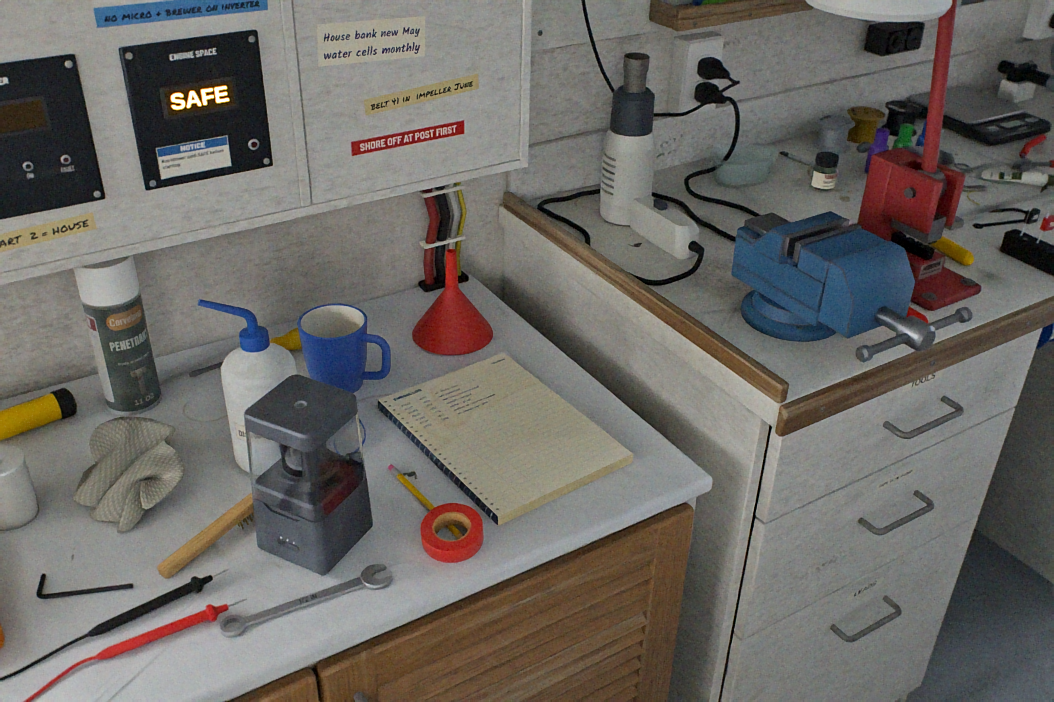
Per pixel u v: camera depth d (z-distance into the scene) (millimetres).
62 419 1247
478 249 1578
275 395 993
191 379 1324
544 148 1535
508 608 1095
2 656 945
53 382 1311
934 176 1302
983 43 2007
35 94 984
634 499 1148
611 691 1292
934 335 1125
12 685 918
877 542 1451
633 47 1554
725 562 1319
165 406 1274
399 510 1124
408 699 1082
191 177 1105
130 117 1048
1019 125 1826
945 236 1497
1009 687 1940
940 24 1232
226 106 1086
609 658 1261
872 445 1312
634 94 1407
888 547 1477
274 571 1042
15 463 1058
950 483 1487
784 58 1736
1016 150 1790
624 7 1496
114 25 998
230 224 1159
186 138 1082
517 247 1560
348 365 1266
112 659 945
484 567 1054
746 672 1423
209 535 1057
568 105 1540
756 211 1555
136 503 1094
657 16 1510
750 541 1297
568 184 1593
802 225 1220
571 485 1151
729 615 1359
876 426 1295
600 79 1549
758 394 1156
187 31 1038
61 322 1279
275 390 1000
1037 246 1409
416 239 1507
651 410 1369
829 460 1272
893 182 1331
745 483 1238
